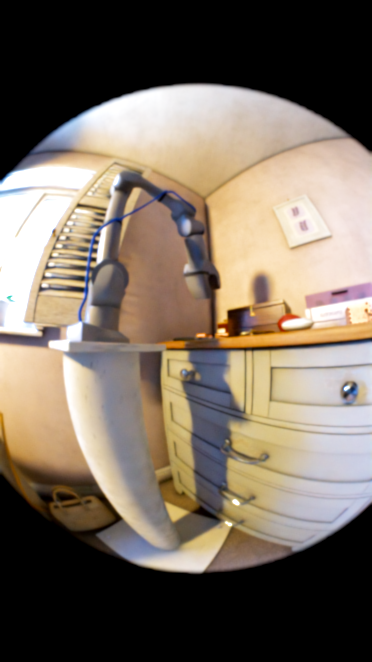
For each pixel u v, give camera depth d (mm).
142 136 343
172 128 317
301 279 572
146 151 517
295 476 155
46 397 323
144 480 156
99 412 146
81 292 363
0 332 184
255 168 682
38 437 226
